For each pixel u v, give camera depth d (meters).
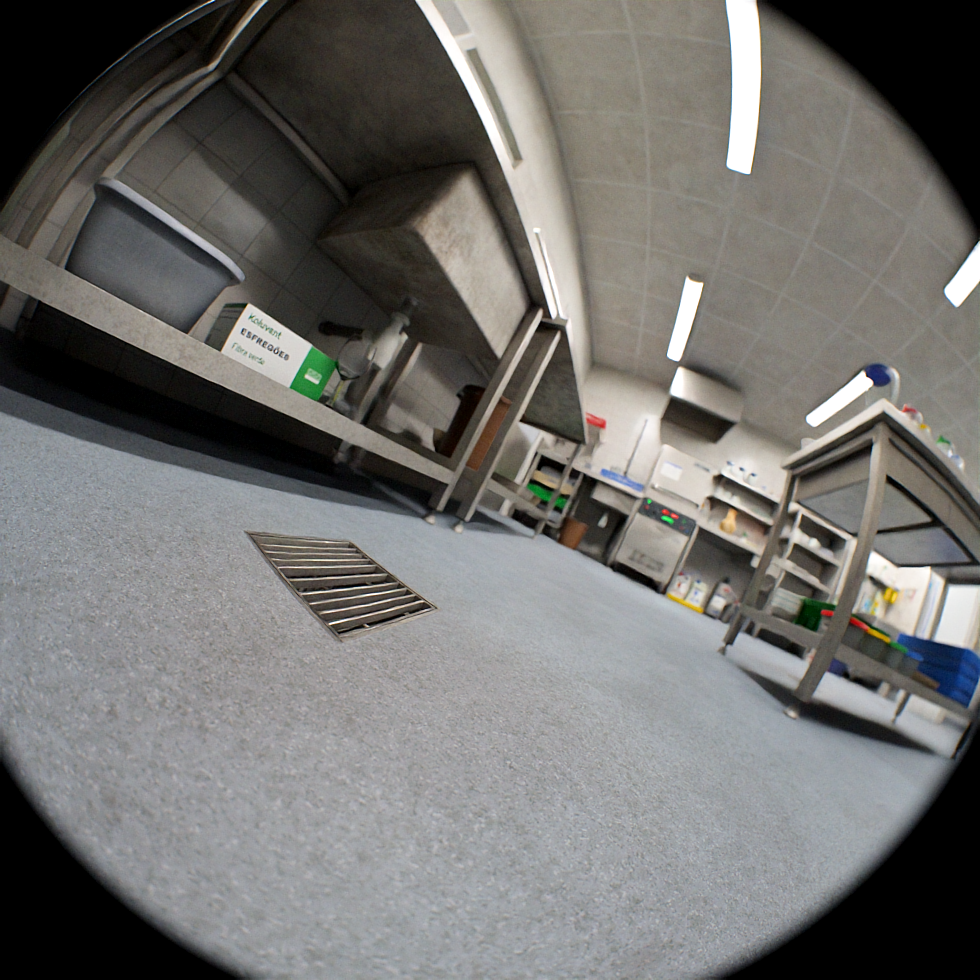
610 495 3.326
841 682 1.362
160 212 0.192
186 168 0.324
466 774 0.155
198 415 0.657
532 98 1.020
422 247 0.565
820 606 0.641
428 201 0.512
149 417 0.412
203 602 0.176
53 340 0.246
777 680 0.764
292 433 1.077
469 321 0.829
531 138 1.236
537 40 0.620
